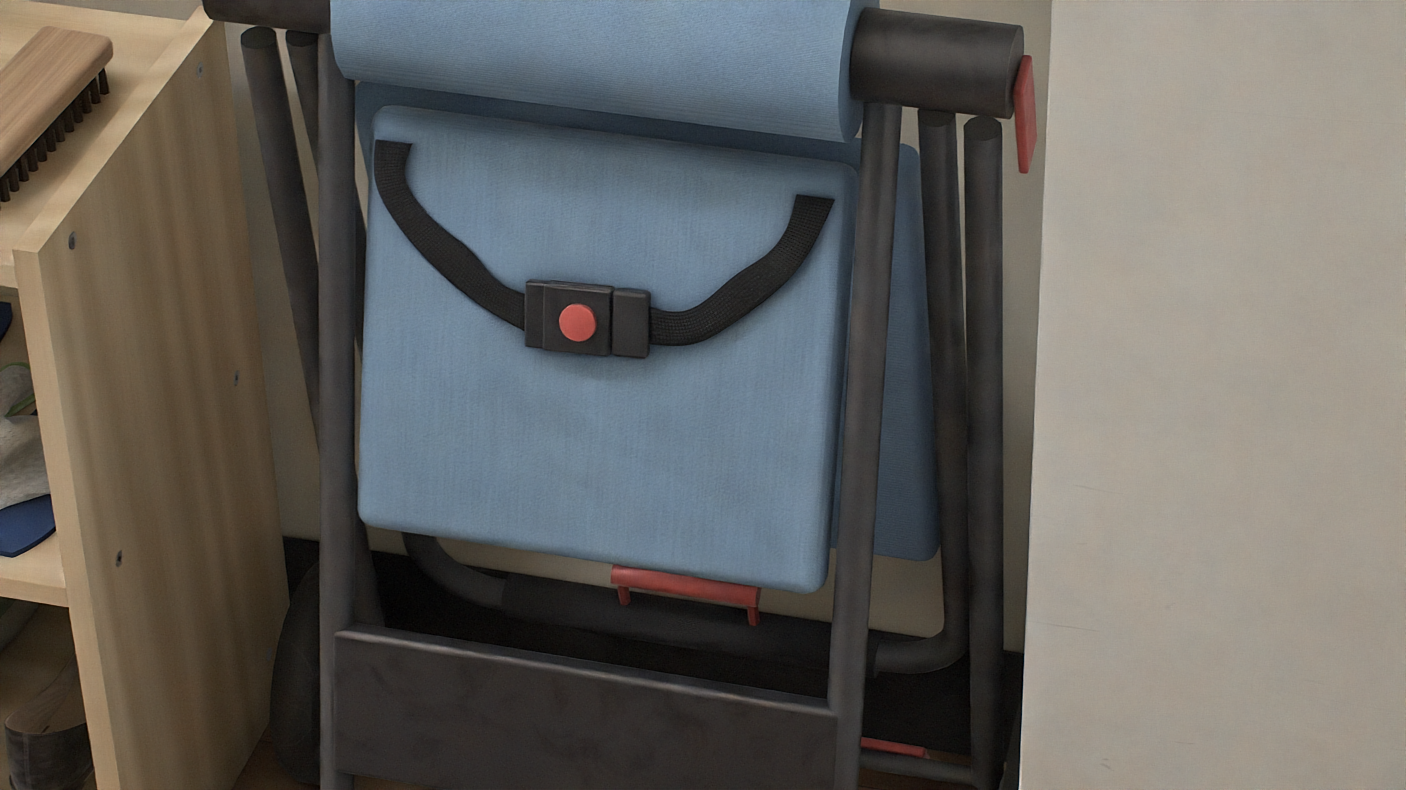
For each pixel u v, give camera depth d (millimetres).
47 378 2123
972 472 2177
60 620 2574
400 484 2146
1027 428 2352
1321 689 1769
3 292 2521
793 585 2101
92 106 2221
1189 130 1606
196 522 2375
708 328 2059
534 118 2101
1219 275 1646
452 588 2458
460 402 2120
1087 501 1740
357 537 2374
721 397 2076
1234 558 1737
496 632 2578
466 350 2109
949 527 2266
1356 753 1786
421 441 2134
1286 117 1589
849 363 2047
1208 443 1702
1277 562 1731
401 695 2205
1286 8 1558
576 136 2058
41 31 2221
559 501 2123
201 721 2437
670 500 2104
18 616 2553
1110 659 1793
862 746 2409
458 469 2133
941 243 2067
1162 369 1684
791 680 2530
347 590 2193
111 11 2317
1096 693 1808
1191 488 1719
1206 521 1728
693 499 2100
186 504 2353
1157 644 1780
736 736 2154
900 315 2143
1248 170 1610
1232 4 1564
